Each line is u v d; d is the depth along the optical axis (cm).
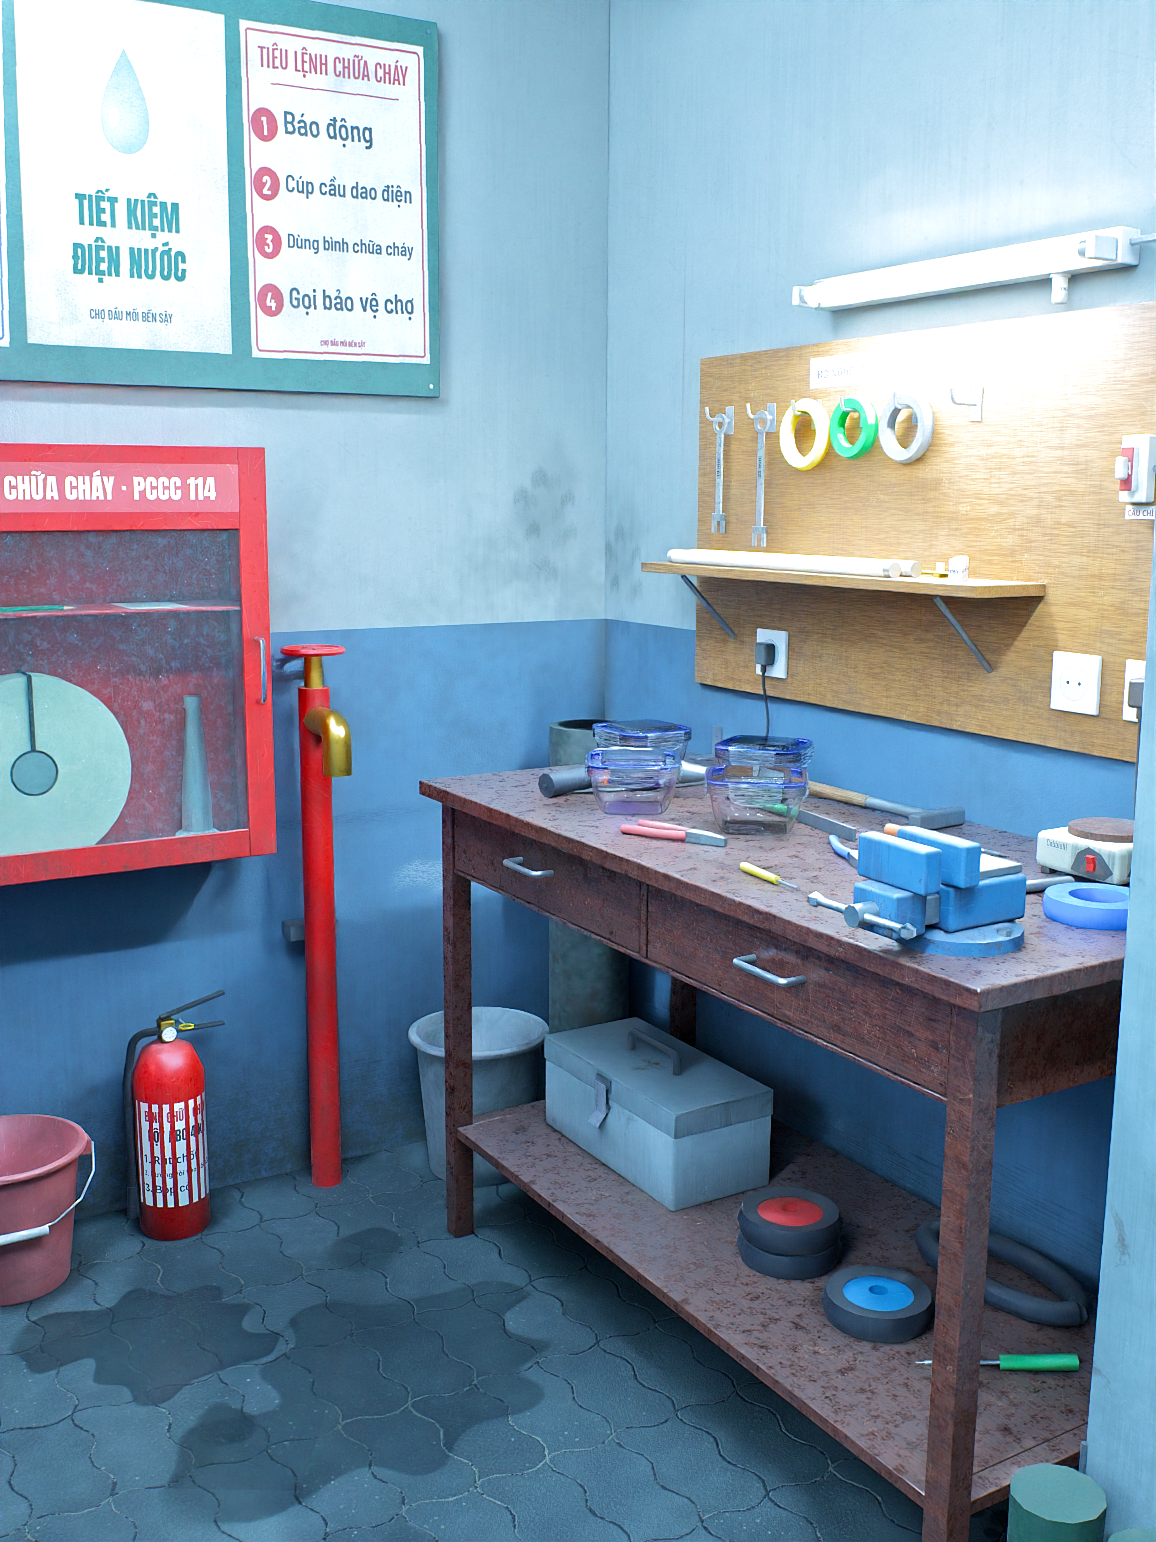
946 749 242.1
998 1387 195.4
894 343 241.9
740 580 282.1
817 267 258.8
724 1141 247.3
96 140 257.2
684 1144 243.0
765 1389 232.9
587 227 310.7
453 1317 253.3
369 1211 291.1
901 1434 185.5
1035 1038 166.2
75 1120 283.4
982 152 224.8
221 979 294.3
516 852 247.3
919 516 240.5
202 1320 251.5
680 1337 247.6
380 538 297.7
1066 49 209.8
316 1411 226.5
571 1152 266.5
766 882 198.5
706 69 280.3
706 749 299.0
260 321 276.7
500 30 294.2
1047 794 224.8
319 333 282.8
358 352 287.3
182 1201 277.4
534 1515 203.3
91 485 246.9
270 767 270.3
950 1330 167.4
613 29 305.4
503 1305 257.2
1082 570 213.5
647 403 306.6
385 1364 239.2
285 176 274.9
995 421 225.0
